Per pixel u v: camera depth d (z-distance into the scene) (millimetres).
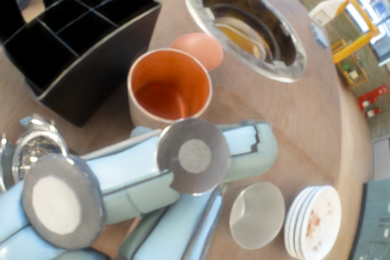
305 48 446
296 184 262
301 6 640
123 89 214
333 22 1741
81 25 124
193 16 302
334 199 205
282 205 158
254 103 283
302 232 162
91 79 131
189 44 209
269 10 459
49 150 141
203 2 424
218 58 224
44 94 83
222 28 488
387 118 2002
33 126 97
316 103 366
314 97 370
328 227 198
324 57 500
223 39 305
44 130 107
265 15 482
